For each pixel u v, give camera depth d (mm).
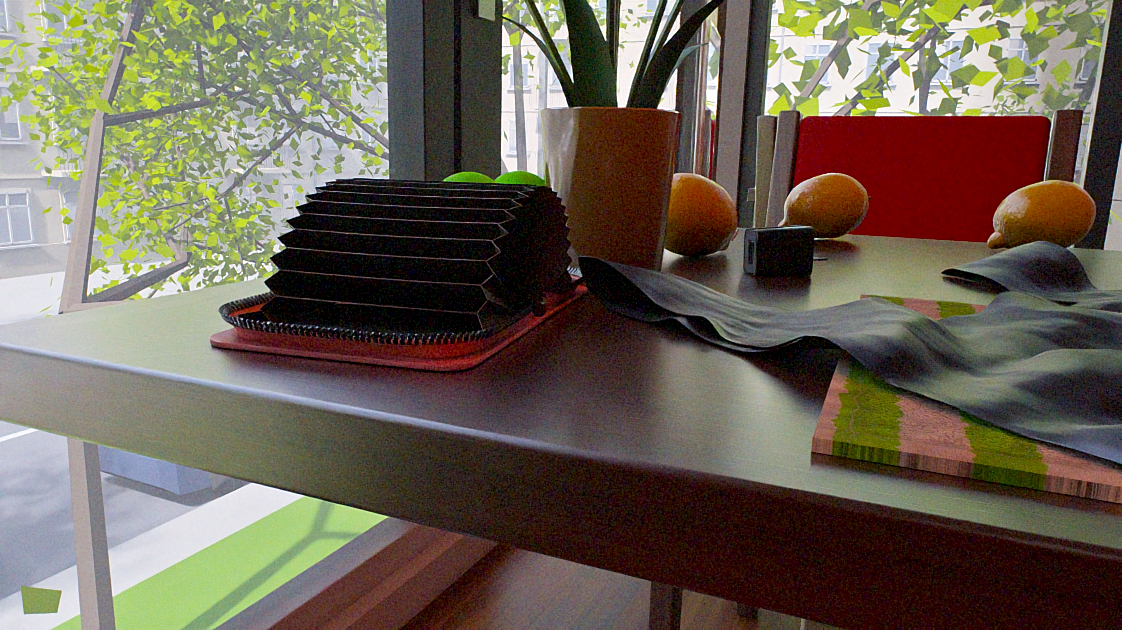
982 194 1113
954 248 696
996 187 1104
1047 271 471
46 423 288
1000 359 274
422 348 274
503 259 303
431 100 1314
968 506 175
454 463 217
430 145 1325
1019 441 205
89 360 274
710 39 682
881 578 175
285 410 239
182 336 310
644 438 212
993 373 257
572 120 443
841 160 1205
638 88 459
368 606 1272
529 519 210
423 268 314
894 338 264
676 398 247
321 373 264
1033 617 164
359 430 229
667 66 456
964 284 492
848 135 1200
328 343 284
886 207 1174
